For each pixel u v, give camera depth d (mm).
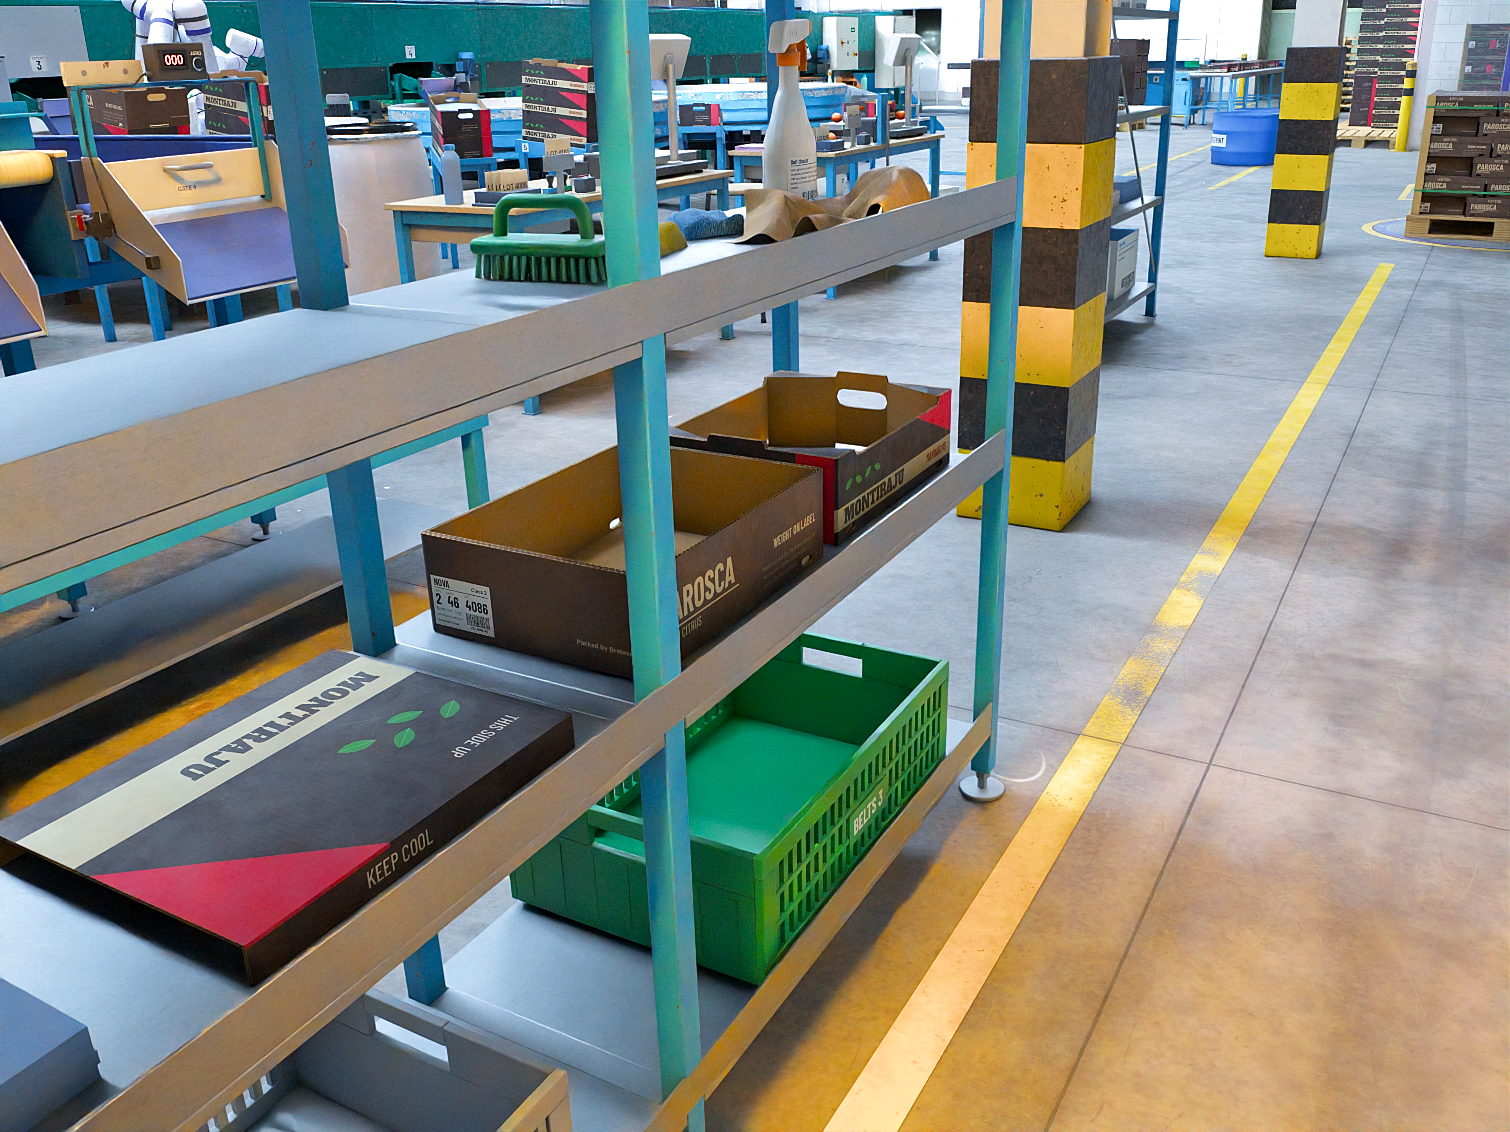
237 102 5802
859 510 1730
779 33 1765
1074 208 3159
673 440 1758
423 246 5913
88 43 7754
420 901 958
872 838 1835
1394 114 16497
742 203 6823
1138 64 18737
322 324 1202
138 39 6998
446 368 891
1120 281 5764
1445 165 8270
